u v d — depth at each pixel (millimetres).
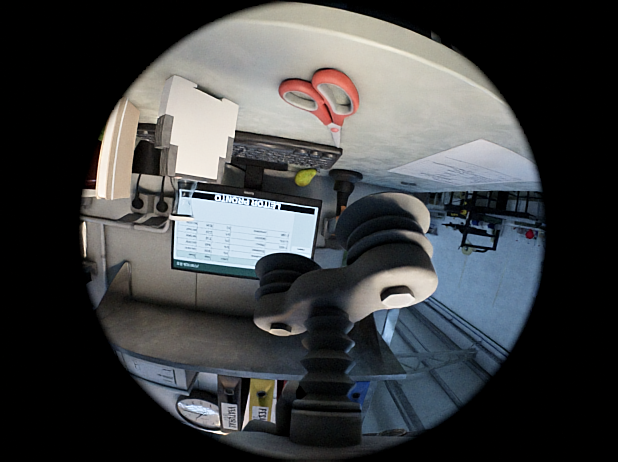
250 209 644
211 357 592
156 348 567
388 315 927
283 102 224
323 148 369
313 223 673
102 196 223
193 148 210
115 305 686
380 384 4405
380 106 199
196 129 207
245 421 952
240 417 592
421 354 4427
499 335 4173
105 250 745
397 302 53
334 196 820
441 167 379
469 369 4472
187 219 533
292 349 698
